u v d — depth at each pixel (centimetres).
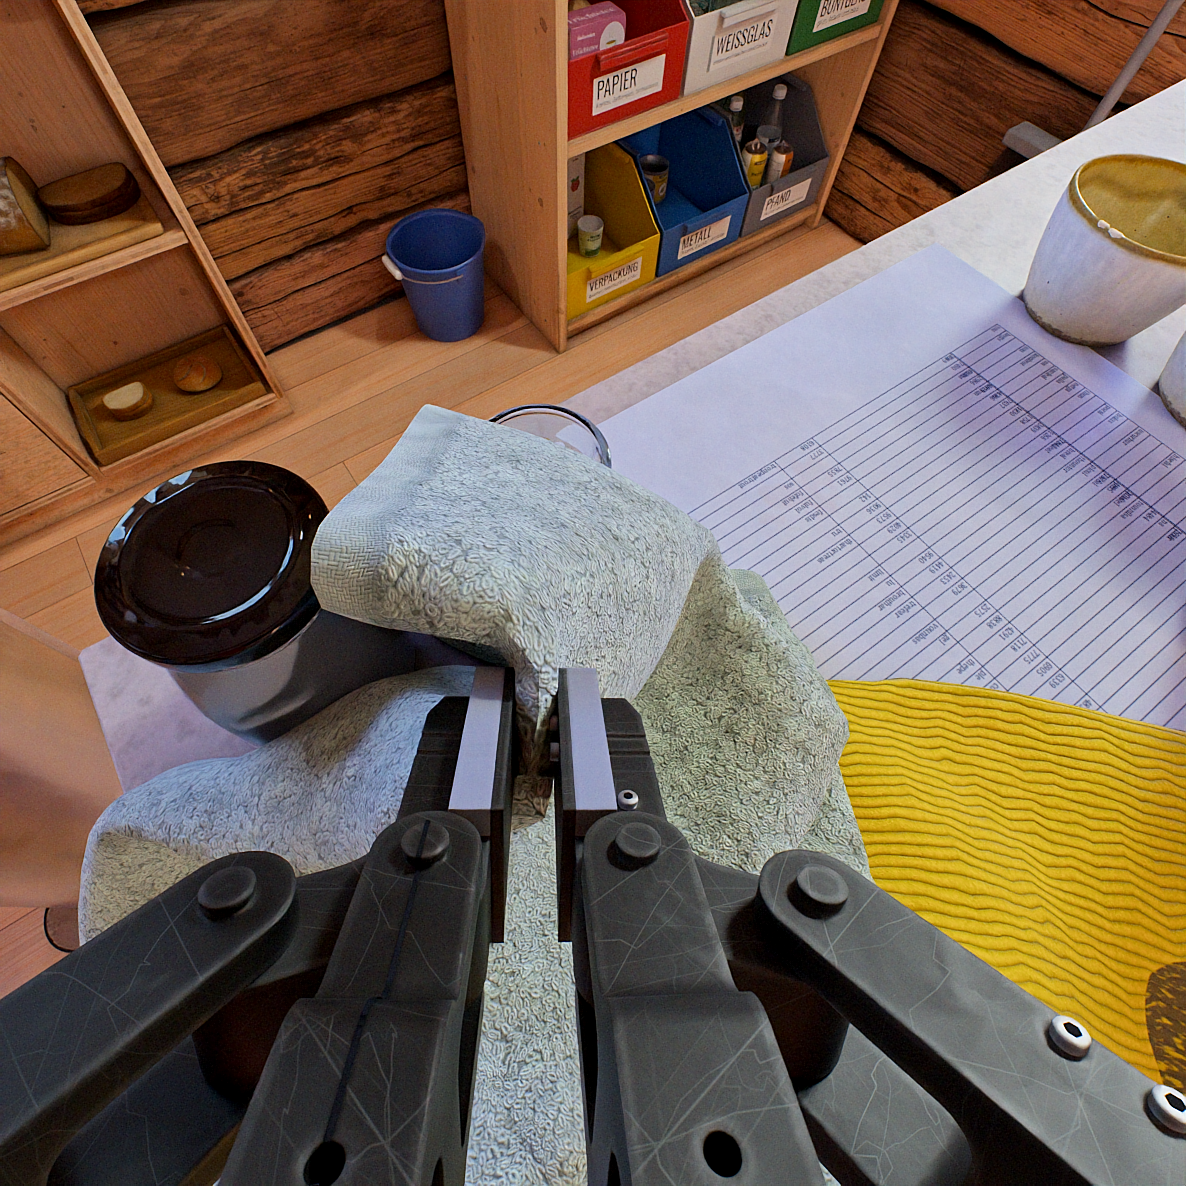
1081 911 20.6
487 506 12.7
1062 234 30.4
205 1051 6.2
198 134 118.8
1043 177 40.2
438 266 161.9
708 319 165.7
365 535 10.4
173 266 130.9
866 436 30.3
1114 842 21.7
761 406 31.2
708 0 134.6
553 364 157.9
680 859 6.9
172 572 16.2
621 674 14.2
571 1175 13.7
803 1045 6.5
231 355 143.7
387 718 15.6
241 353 139.0
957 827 20.9
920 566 27.1
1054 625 25.9
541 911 17.4
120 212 105.9
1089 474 29.4
